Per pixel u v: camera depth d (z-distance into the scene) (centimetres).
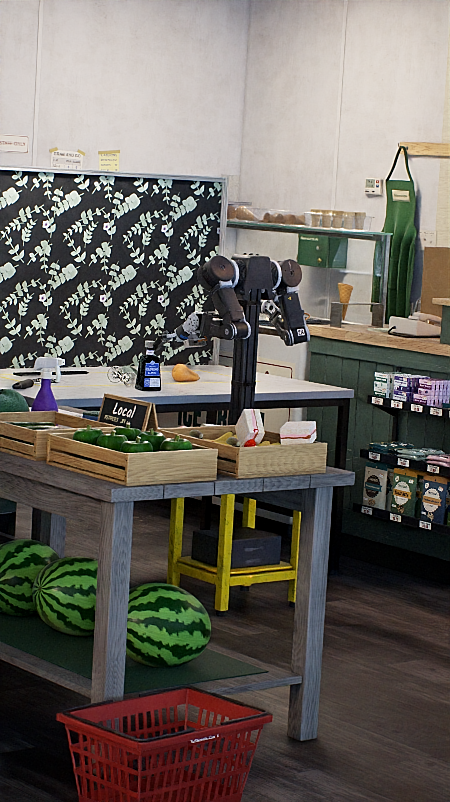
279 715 545.8
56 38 1089.8
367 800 475.0
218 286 660.1
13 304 739.6
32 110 1086.0
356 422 774.6
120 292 770.0
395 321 771.3
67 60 1096.2
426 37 1054.5
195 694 481.3
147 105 1134.7
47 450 498.8
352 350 773.5
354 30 1099.7
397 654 624.9
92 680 481.9
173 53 1141.7
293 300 681.3
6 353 740.4
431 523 712.0
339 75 1110.0
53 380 695.3
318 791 479.8
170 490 477.7
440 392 724.0
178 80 1146.4
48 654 525.8
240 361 675.6
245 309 672.3
